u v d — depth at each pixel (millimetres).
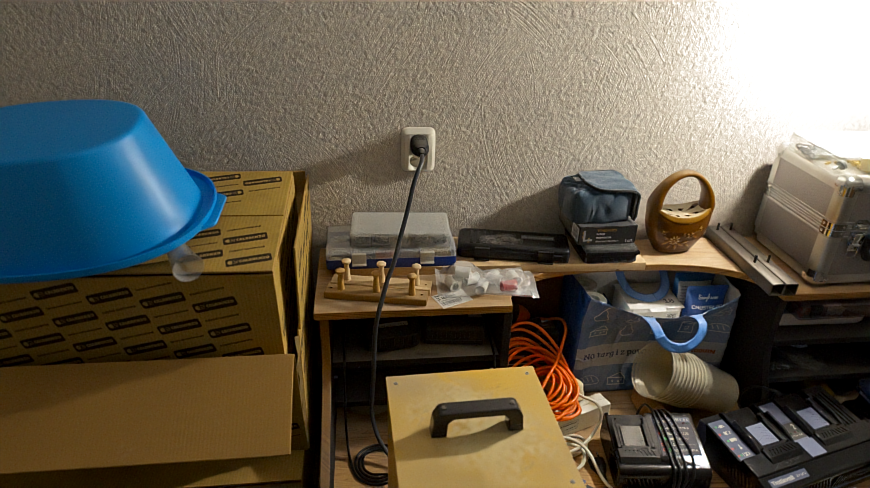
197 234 1063
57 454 961
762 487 1194
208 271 986
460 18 1243
